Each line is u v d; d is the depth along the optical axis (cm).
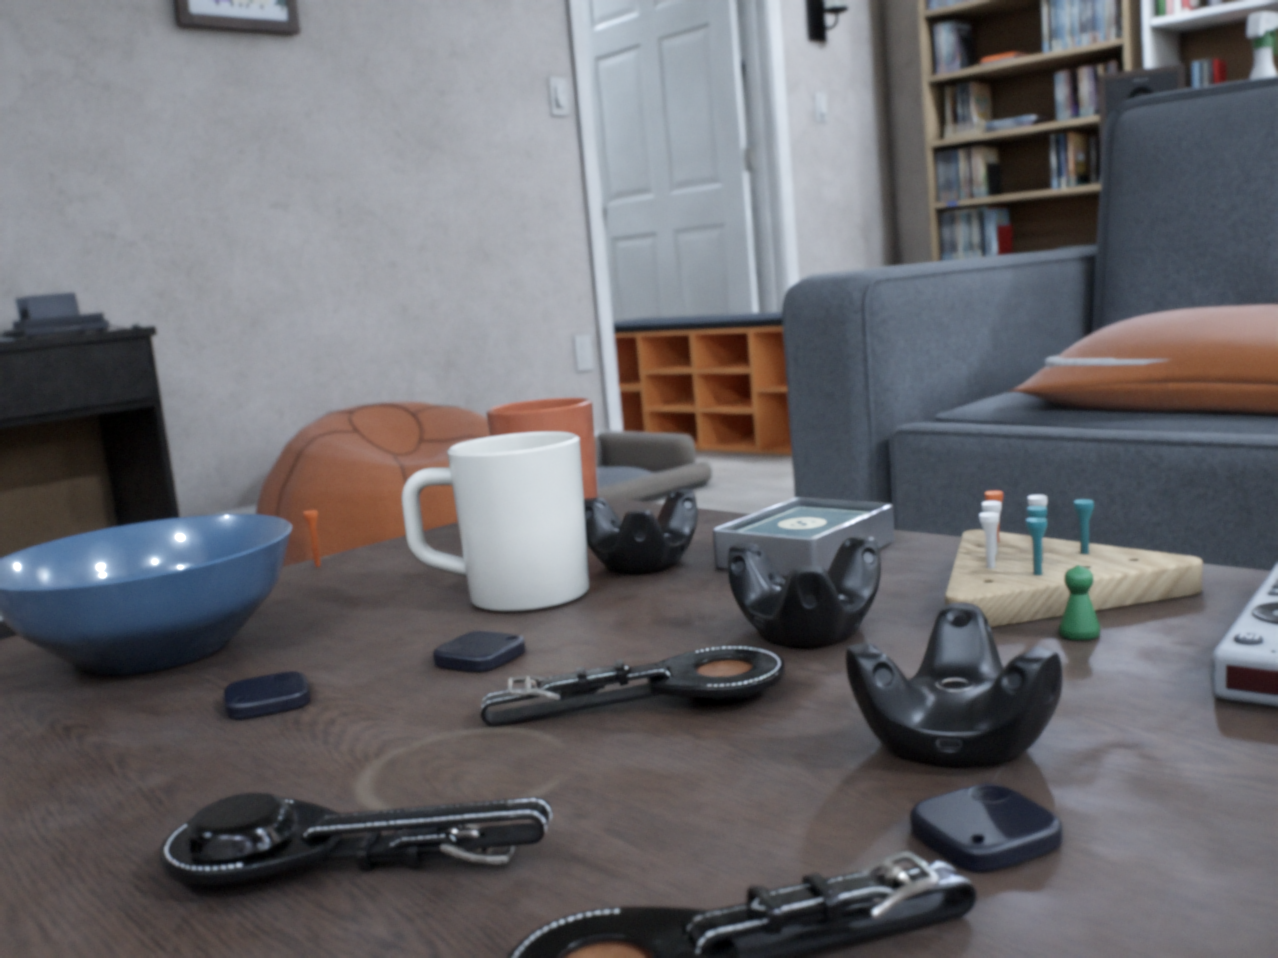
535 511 65.8
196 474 280.4
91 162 258.1
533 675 56.0
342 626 67.4
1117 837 35.8
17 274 248.7
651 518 70.9
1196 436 115.0
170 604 58.1
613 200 492.8
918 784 40.8
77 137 255.6
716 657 52.4
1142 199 170.3
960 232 435.9
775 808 40.0
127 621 57.5
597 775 44.0
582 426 83.5
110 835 42.3
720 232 450.3
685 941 30.2
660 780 43.1
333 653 62.4
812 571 53.8
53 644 58.5
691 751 45.5
